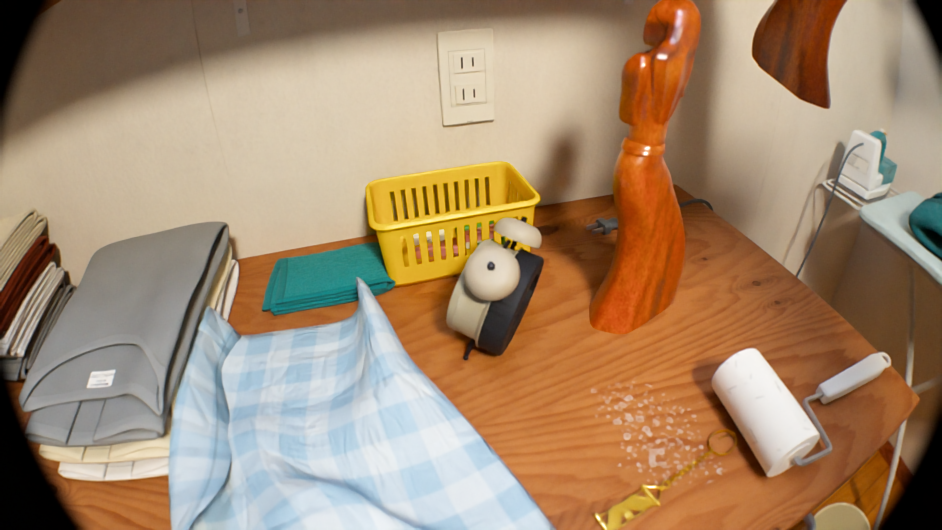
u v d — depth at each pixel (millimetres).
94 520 226
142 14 384
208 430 304
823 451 263
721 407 344
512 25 524
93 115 417
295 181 551
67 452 242
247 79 469
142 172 478
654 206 373
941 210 508
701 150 704
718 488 279
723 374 332
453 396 379
